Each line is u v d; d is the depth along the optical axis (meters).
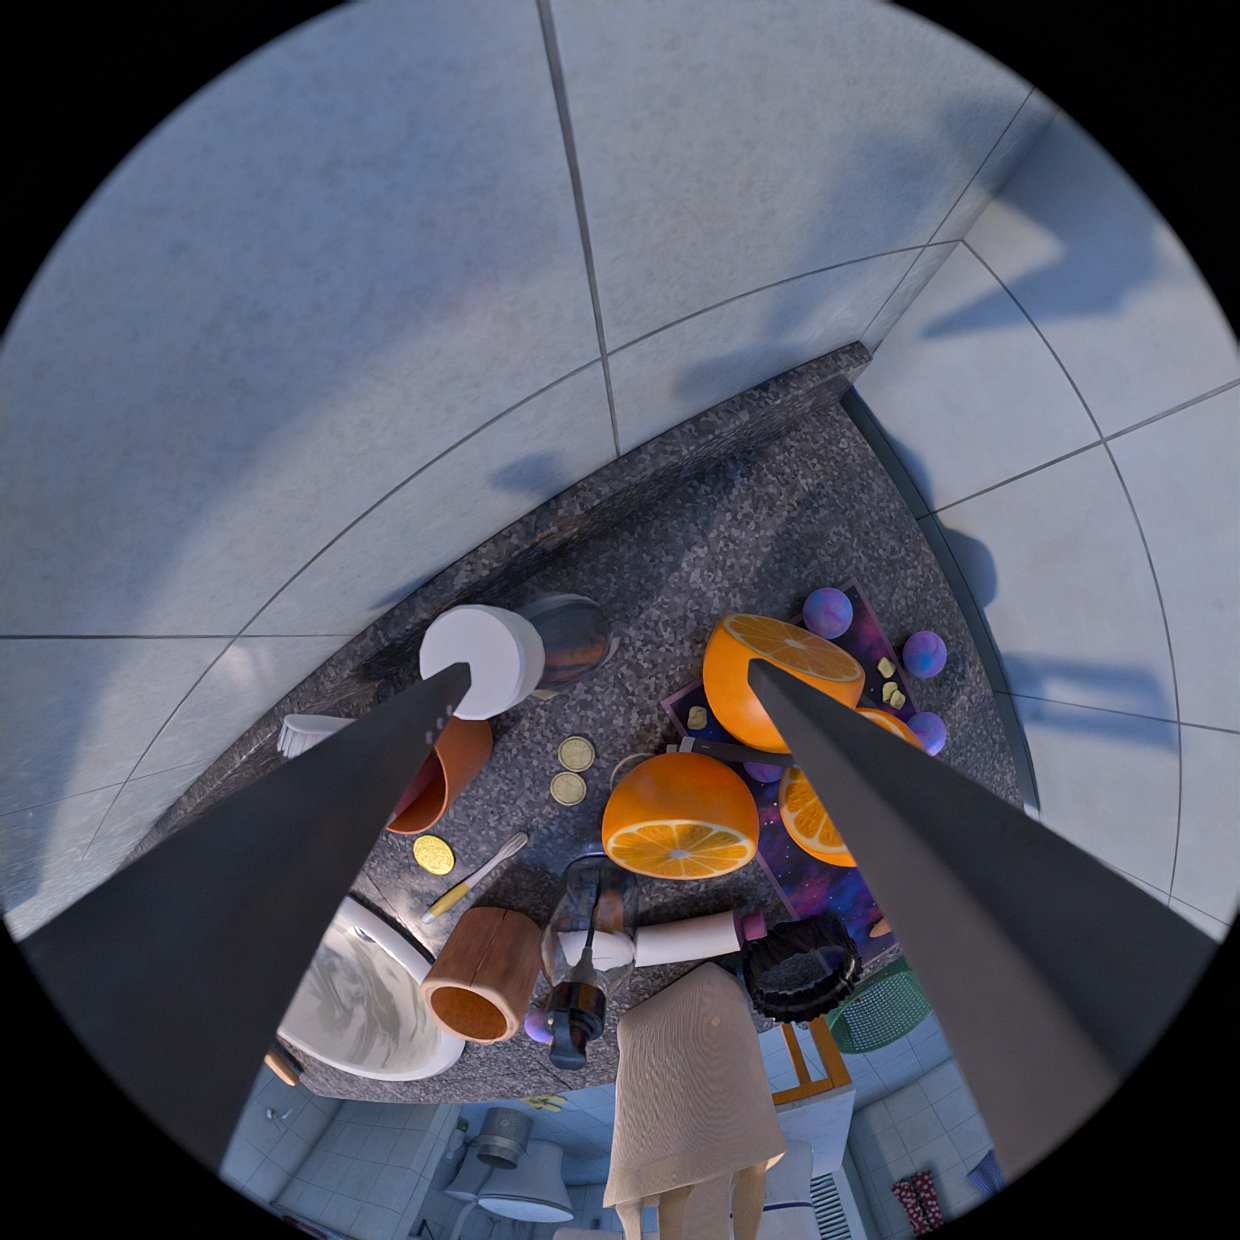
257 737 0.257
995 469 0.227
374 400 0.100
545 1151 1.059
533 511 0.246
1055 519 0.193
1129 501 0.126
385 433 0.116
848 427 0.303
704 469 0.300
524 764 0.315
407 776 0.072
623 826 0.230
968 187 0.087
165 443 0.058
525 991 0.244
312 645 0.219
